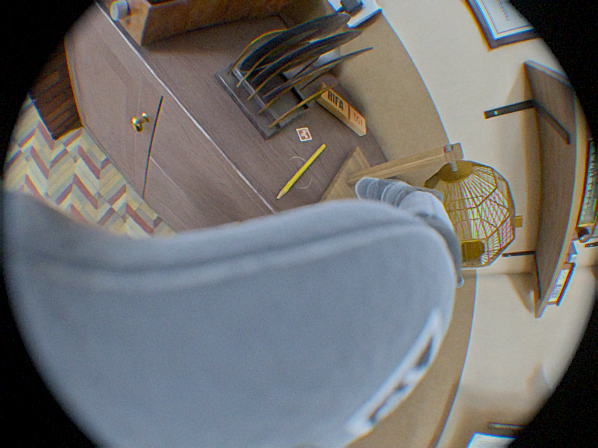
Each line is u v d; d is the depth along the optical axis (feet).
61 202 1.850
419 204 0.175
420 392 1.830
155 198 2.141
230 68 0.818
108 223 2.377
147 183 1.905
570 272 0.875
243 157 0.931
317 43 0.596
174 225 2.570
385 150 1.918
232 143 0.898
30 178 1.443
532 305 1.527
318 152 1.242
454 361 1.844
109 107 1.137
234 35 0.933
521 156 1.159
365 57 1.345
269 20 1.137
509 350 1.436
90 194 2.193
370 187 0.357
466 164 0.894
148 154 1.359
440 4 0.754
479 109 1.161
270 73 0.824
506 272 2.044
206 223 1.773
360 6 0.933
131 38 0.547
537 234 1.440
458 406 1.409
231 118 0.902
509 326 1.619
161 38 0.608
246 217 1.289
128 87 0.858
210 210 1.503
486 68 0.910
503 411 1.008
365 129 1.756
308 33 0.698
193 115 0.777
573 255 0.748
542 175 1.072
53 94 1.145
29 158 1.402
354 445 1.707
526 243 1.613
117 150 1.738
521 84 0.808
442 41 0.958
